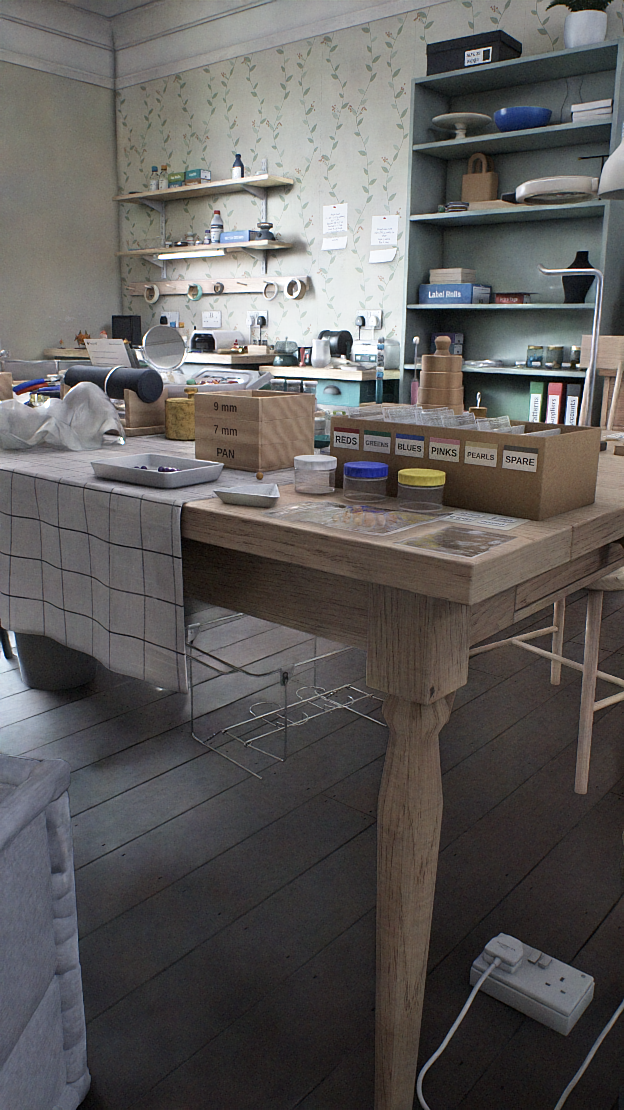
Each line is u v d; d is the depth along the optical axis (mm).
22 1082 861
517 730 2019
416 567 624
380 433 824
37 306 4789
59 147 4717
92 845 1539
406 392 3694
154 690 2213
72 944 962
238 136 4385
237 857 1513
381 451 827
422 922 816
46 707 2102
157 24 4575
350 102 3918
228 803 1687
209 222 4626
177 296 4890
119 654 866
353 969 1247
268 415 944
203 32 4411
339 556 670
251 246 4250
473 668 2393
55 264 4828
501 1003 1185
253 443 944
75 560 905
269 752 1895
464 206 3396
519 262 3509
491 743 1953
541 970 1194
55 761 920
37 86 4553
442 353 1179
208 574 898
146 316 5093
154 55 4667
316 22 3937
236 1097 1030
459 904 1395
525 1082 1056
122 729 1994
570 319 3415
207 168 4564
